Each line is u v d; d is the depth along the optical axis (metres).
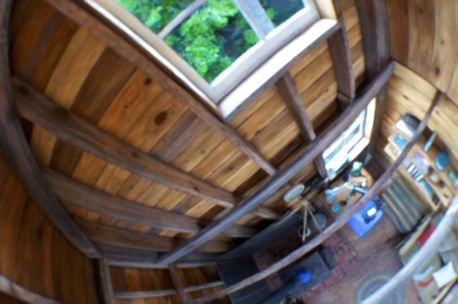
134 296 1.078
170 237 1.603
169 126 0.837
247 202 1.281
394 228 1.837
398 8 0.475
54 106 0.471
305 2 0.610
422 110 0.884
